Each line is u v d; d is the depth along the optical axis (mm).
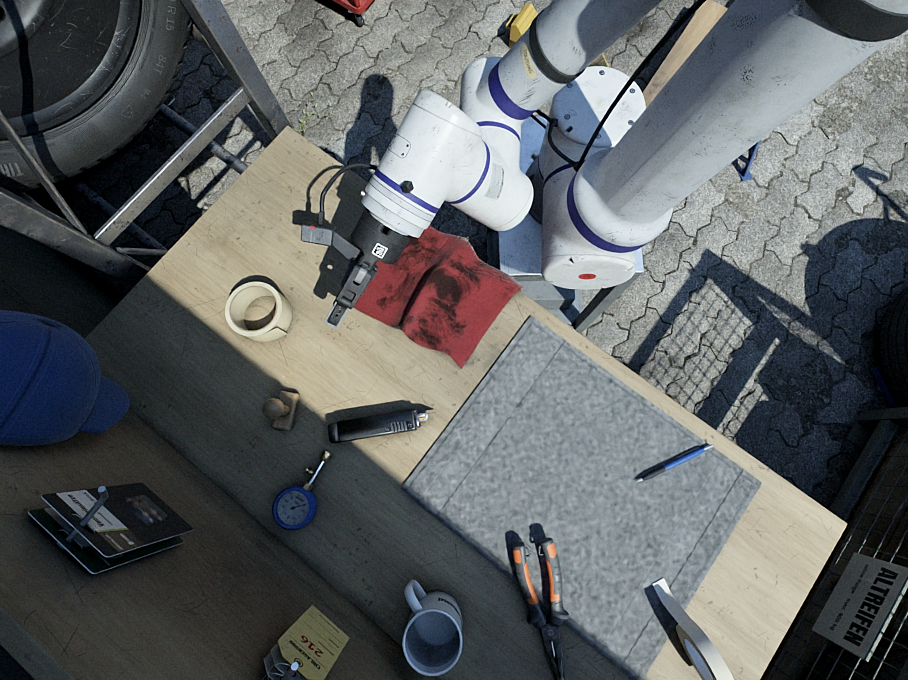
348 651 612
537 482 766
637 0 506
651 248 1761
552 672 712
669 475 766
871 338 1679
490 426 786
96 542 439
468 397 800
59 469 537
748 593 732
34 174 686
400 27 1978
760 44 398
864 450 1491
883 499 1332
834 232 1764
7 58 676
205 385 809
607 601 728
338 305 657
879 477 1431
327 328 829
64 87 684
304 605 636
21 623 352
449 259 827
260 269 853
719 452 773
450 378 808
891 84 1895
